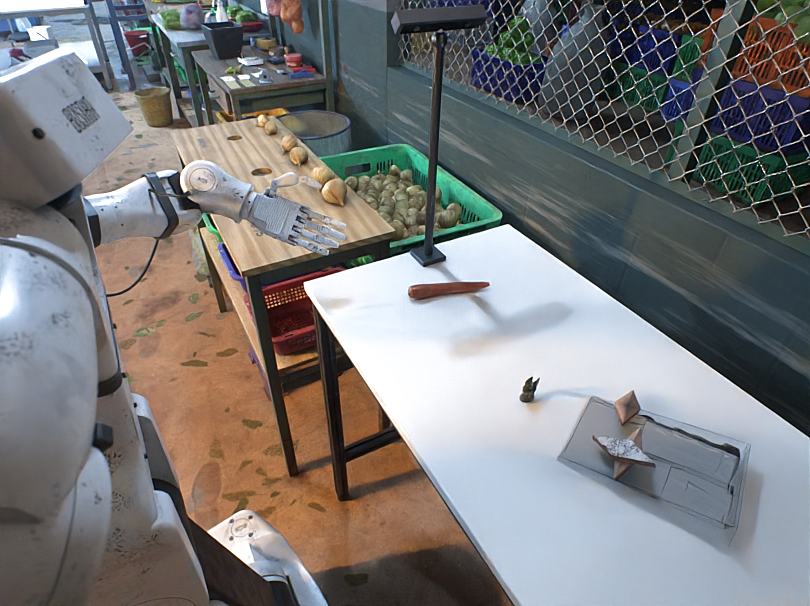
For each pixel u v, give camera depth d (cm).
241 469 162.0
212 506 151.8
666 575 59.8
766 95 284.9
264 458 165.3
